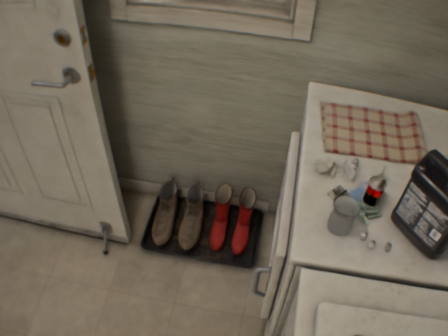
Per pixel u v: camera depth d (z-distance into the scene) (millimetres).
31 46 1200
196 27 1438
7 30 1157
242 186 2091
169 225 2034
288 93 1611
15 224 2086
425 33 1291
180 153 1976
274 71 1541
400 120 1275
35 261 1974
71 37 1157
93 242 2055
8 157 1684
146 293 1921
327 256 988
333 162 1133
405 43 1341
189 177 2101
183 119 1805
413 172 917
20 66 1273
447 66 1371
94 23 1468
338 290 940
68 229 2050
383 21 1294
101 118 1448
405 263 989
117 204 1800
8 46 1209
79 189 1768
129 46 1539
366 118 1269
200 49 1512
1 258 1968
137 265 1999
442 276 974
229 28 1409
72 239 2057
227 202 1937
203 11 1374
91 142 1517
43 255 1995
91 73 1283
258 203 2156
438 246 950
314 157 1166
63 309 1847
